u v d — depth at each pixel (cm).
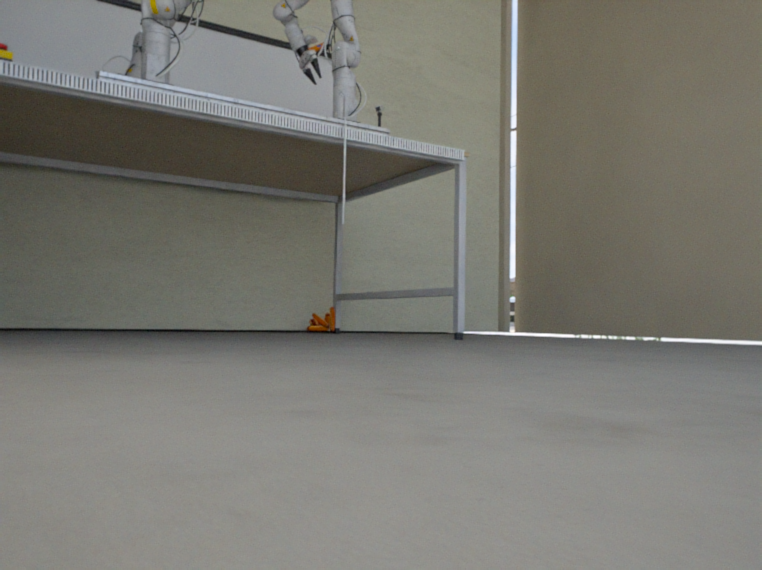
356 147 265.4
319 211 408.6
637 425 47.5
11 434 39.6
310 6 412.0
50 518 23.3
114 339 215.2
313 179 343.8
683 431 45.2
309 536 21.6
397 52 442.7
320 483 28.7
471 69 473.7
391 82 439.3
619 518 24.4
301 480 29.2
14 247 325.7
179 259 364.8
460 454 35.6
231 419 46.6
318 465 32.2
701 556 20.6
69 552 19.9
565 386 76.7
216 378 78.8
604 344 260.5
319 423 45.4
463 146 467.0
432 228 450.5
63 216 337.1
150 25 225.9
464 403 58.3
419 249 444.4
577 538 22.0
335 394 63.6
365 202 425.2
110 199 348.5
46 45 316.4
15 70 198.5
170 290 361.6
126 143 280.6
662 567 19.6
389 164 308.1
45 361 104.4
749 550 21.3
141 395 60.3
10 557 19.5
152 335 273.3
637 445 39.5
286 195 371.7
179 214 365.9
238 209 382.8
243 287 382.2
